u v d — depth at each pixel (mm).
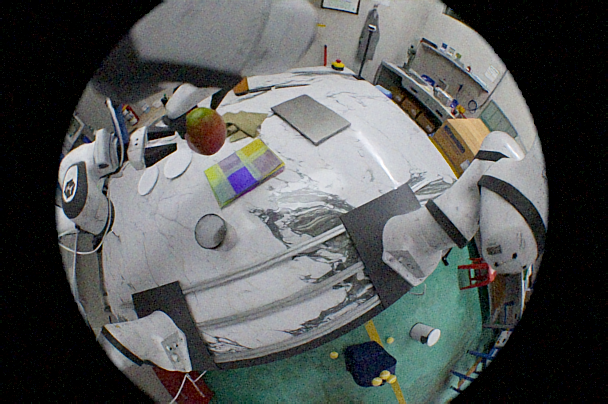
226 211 441
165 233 402
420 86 1193
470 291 1038
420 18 627
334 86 731
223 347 289
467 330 813
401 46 1186
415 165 539
